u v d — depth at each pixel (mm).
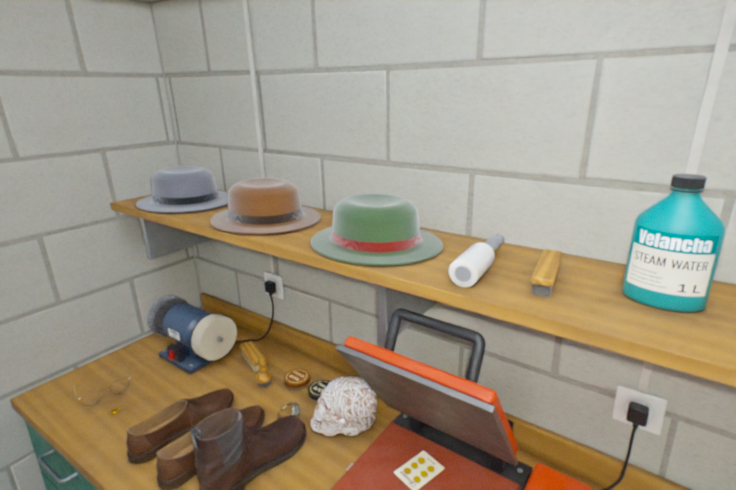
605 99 820
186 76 1503
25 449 1439
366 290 1298
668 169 796
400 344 1282
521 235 982
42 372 1433
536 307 714
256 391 1349
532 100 891
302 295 1473
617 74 799
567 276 824
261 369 1351
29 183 1314
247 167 1451
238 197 1119
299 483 1039
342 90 1149
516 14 865
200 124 1531
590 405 1003
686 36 735
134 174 1546
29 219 1329
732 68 715
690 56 738
